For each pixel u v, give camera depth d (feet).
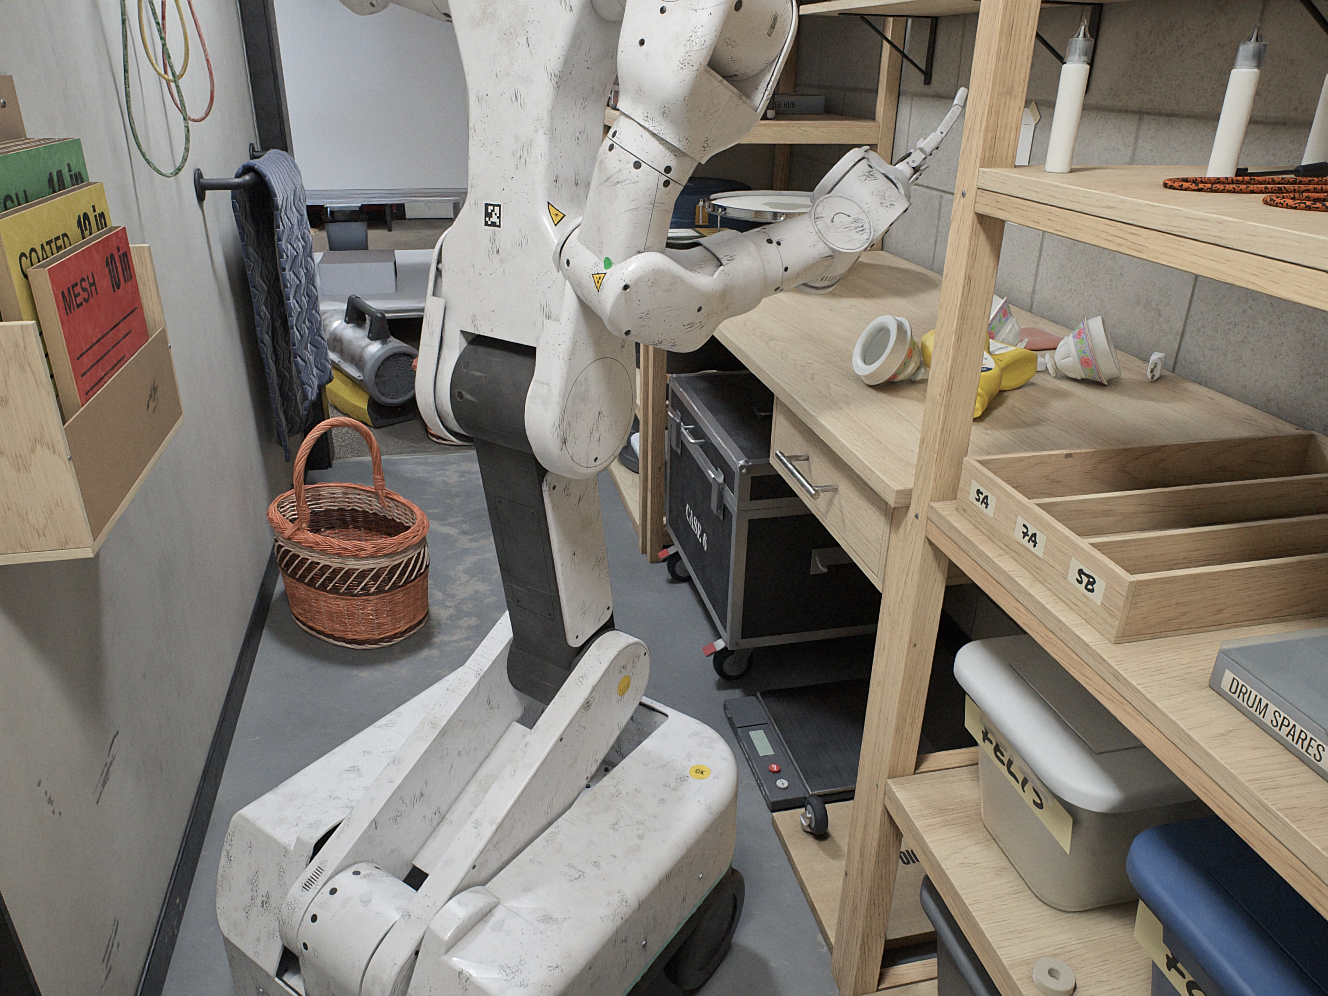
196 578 5.815
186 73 6.497
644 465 8.356
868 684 6.720
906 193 3.750
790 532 6.300
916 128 7.279
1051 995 2.899
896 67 7.400
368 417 11.490
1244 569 2.471
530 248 3.220
